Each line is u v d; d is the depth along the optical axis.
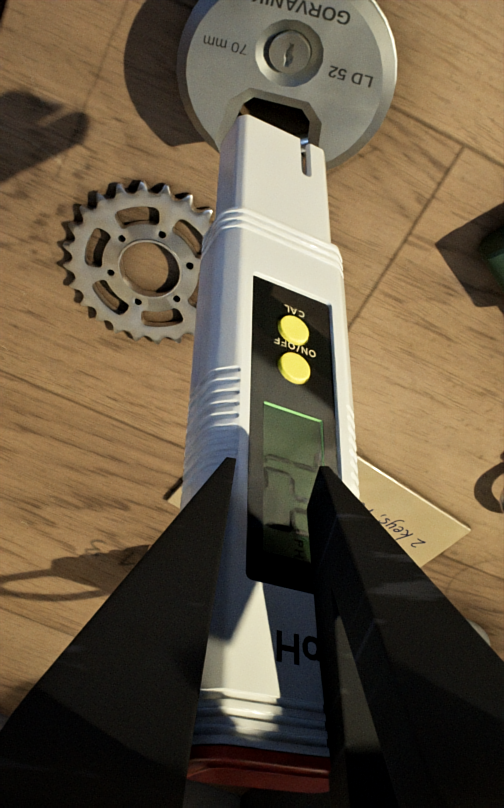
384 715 0.088
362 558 0.103
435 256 0.295
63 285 0.323
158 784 0.069
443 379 0.329
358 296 0.310
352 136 0.247
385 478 0.362
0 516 0.418
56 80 0.269
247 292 0.151
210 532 0.103
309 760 0.106
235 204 0.170
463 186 0.276
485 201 0.279
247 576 0.117
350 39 0.228
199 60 0.237
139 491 0.392
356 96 0.238
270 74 0.239
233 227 0.163
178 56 0.240
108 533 0.414
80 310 0.329
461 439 0.347
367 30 0.225
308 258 0.167
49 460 0.386
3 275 0.323
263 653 0.111
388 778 0.100
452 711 0.082
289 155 0.189
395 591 0.098
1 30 0.260
